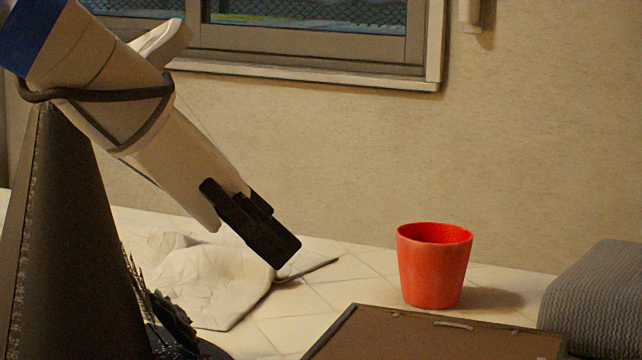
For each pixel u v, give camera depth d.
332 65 2.726
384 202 2.668
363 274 1.488
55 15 0.723
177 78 2.868
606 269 1.252
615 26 2.335
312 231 2.776
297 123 2.733
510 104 2.475
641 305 1.150
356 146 2.672
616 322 1.155
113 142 0.772
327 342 1.099
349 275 1.482
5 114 3.002
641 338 1.139
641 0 2.301
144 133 0.772
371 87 2.627
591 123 2.400
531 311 1.354
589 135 2.408
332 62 2.724
